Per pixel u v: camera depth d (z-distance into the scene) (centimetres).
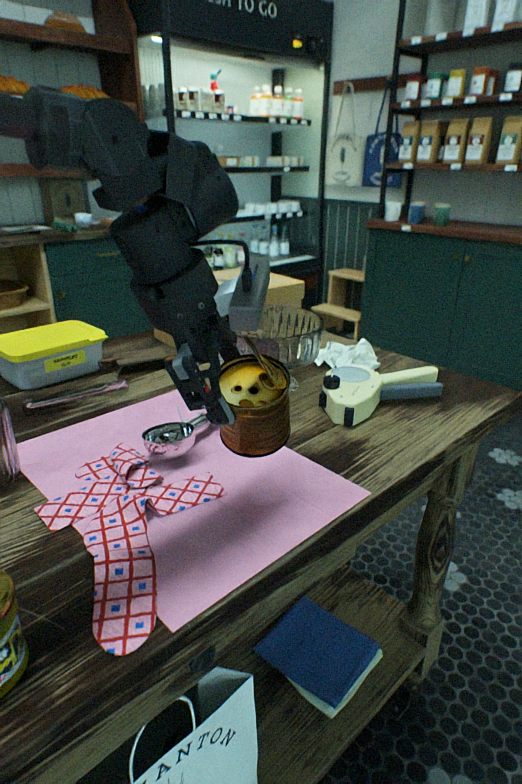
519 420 254.5
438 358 291.1
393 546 171.6
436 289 281.1
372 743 115.0
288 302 113.6
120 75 277.1
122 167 39.7
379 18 301.4
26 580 51.0
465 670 131.3
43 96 35.7
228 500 62.8
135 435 76.9
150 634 45.4
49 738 38.3
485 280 260.7
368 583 128.4
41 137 36.4
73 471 68.1
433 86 262.0
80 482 65.9
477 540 175.0
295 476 67.6
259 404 53.7
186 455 72.0
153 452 67.6
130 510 59.2
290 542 56.2
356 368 91.5
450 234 264.3
